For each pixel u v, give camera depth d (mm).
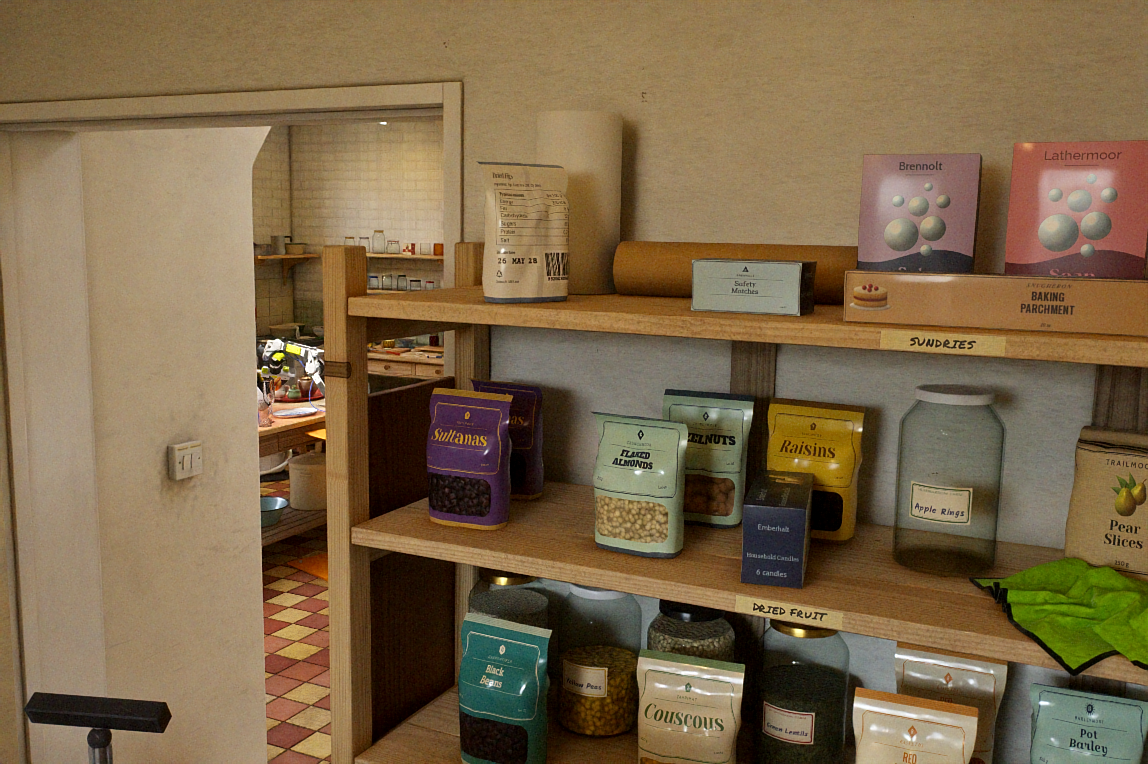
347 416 1310
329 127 8759
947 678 1274
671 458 1208
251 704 2946
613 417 1244
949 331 991
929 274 1028
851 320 1062
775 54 1367
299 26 1687
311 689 4260
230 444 2798
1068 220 1101
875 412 1366
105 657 2492
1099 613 1018
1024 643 995
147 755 2629
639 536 1223
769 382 1416
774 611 1098
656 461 1212
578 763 1366
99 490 2440
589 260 1386
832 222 1361
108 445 2453
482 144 1569
